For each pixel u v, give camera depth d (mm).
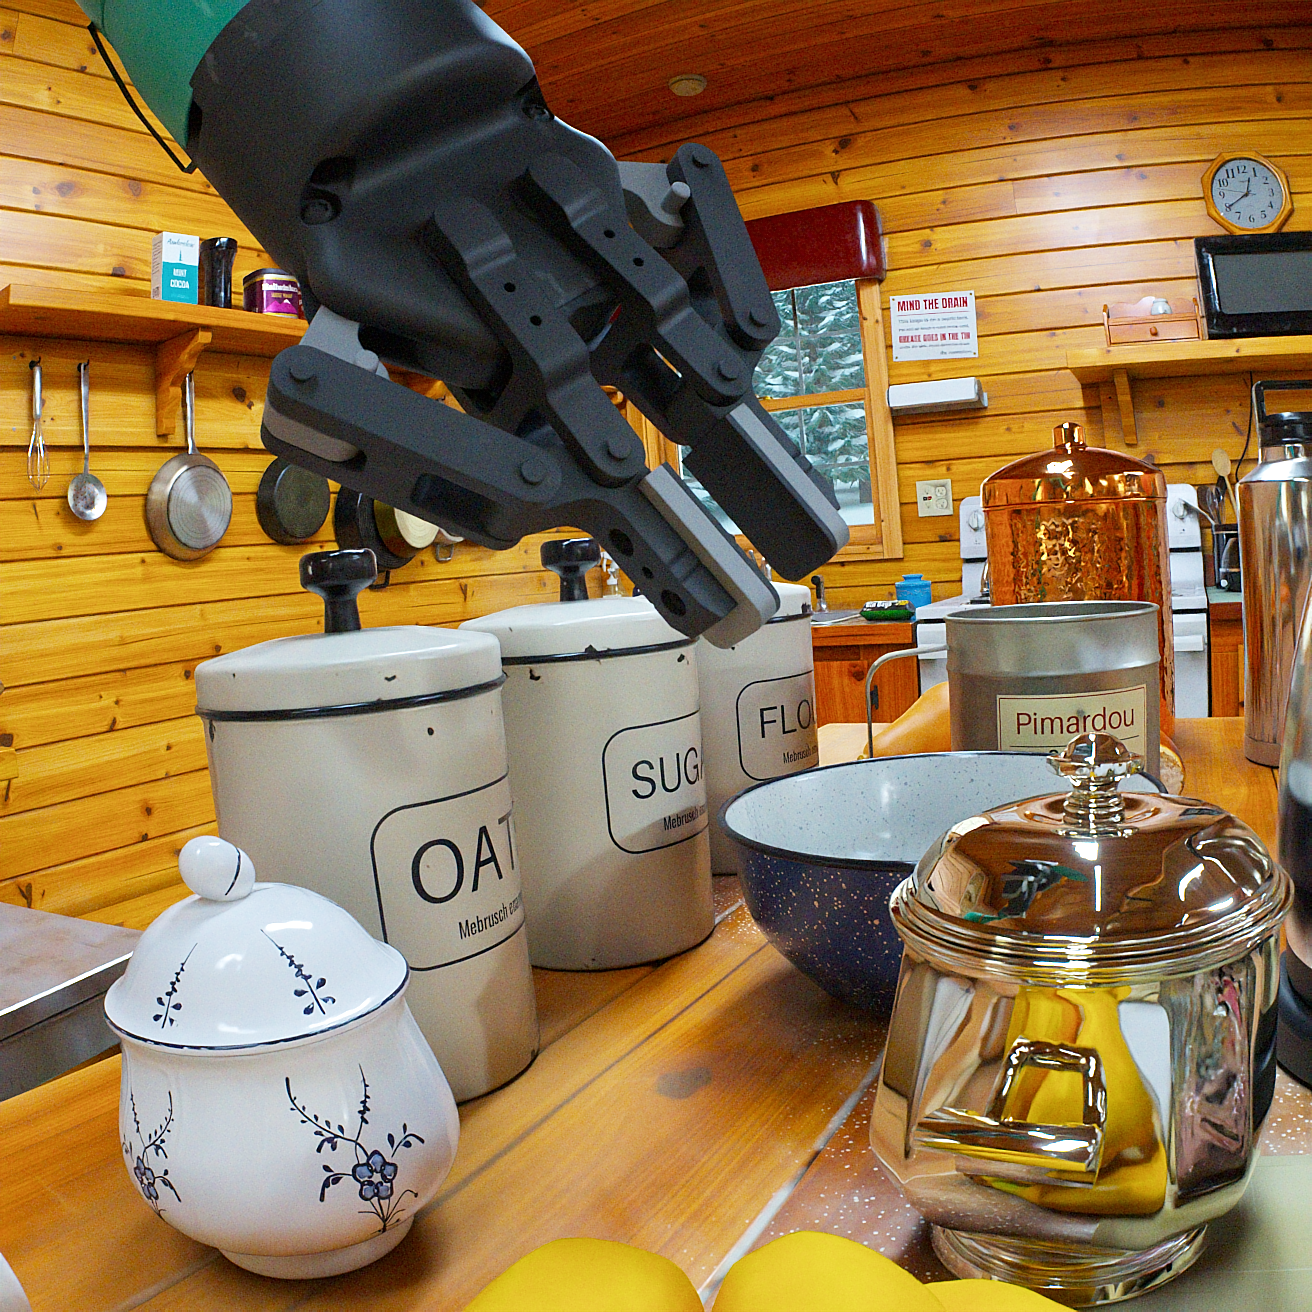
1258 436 719
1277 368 2690
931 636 2678
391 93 183
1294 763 296
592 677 459
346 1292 232
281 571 2578
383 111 185
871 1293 113
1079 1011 192
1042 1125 175
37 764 1919
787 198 3439
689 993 439
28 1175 271
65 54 1857
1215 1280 199
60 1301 208
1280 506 679
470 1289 237
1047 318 3088
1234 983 190
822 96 3309
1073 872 202
